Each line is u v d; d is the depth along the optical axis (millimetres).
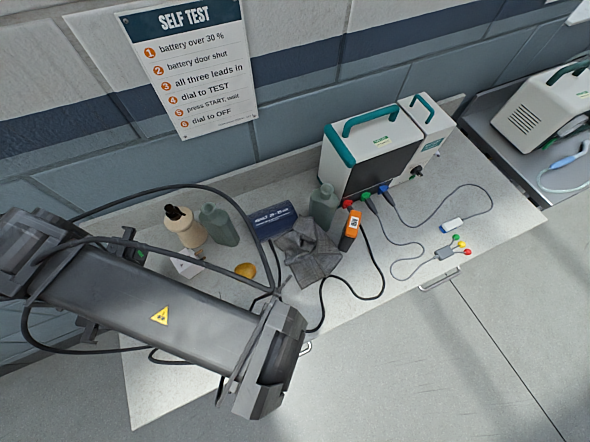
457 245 713
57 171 498
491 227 739
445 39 635
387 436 1200
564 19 768
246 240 710
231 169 706
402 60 633
